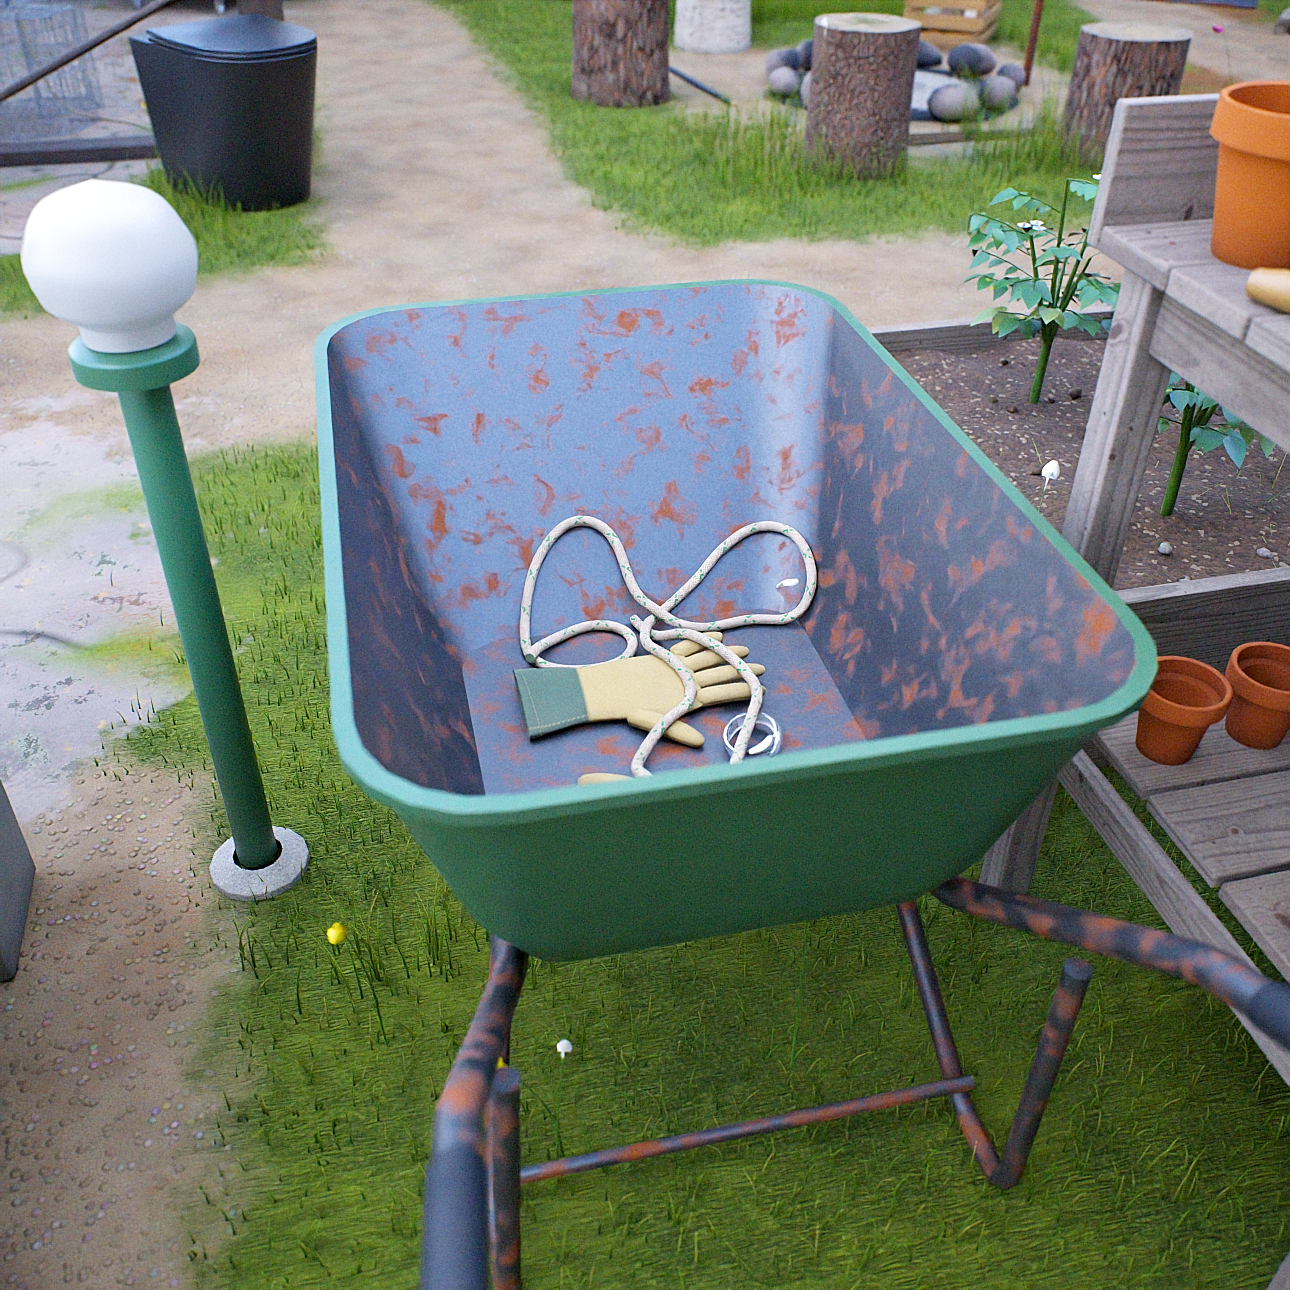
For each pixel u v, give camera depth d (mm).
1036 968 1447
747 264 3296
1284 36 5775
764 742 1253
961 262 3326
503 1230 1019
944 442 1258
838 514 1446
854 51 3702
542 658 1409
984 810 986
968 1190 1228
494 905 954
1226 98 967
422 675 1229
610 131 4334
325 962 1443
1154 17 6113
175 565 1274
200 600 1304
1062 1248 1168
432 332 1494
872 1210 1210
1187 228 1092
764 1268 1164
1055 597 1073
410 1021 1379
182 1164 1241
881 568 1345
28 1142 1258
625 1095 1289
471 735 1293
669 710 1321
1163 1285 1155
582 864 911
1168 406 2115
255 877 1522
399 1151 1254
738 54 5344
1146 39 3812
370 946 1375
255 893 1512
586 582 1467
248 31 3443
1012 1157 1158
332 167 3957
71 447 2441
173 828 1613
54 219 1046
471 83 4874
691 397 1533
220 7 5852
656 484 1505
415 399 1473
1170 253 1040
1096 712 901
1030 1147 1147
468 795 1185
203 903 1512
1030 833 1449
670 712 1286
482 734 1303
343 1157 1248
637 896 972
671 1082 1321
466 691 1360
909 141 4225
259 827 1501
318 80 4887
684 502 1507
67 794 1661
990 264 2043
